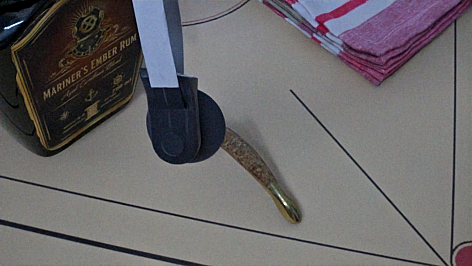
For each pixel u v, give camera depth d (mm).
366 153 577
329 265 520
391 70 616
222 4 654
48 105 503
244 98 597
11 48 450
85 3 472
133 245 516
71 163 549
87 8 476
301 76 615
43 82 485
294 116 591
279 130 582
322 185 557
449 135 594
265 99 598
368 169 569
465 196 562
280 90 605
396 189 561
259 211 540
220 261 515
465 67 637
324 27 626
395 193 558
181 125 402
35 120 505
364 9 652
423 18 641
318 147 576
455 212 553
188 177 551
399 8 655
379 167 571
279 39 636
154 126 405
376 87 615
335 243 530
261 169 537
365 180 563
